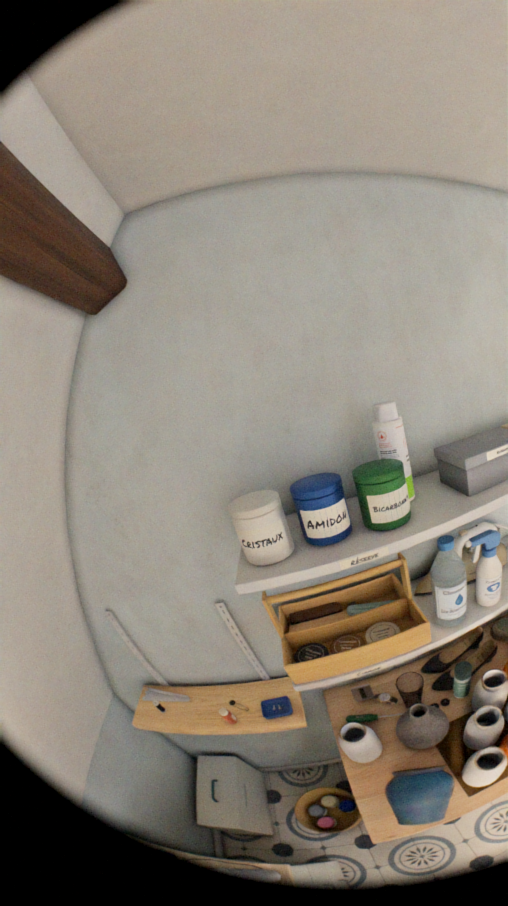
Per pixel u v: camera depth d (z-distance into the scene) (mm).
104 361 541
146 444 583
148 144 321
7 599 225
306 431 667
